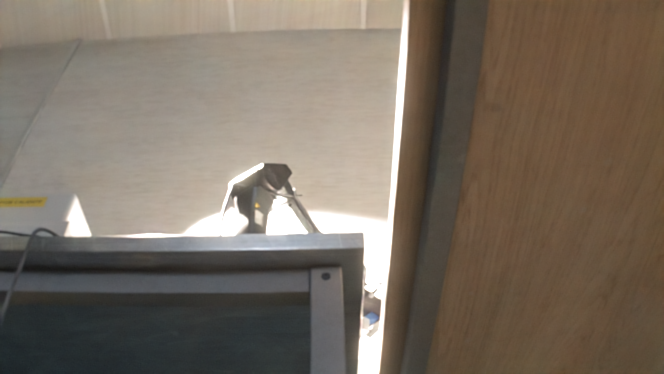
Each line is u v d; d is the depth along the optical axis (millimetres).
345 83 2552
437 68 619
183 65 2686
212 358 952
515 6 573
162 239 803
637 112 656
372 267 1817
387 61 2683
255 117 2381
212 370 976
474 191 730
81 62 2744
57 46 2875
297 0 2811
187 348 934
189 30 2895
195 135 2302
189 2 2798
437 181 665
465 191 730
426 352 882
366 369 1560
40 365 975
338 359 701
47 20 2816
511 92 639
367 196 2044
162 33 2899
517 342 946
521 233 780
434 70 621
